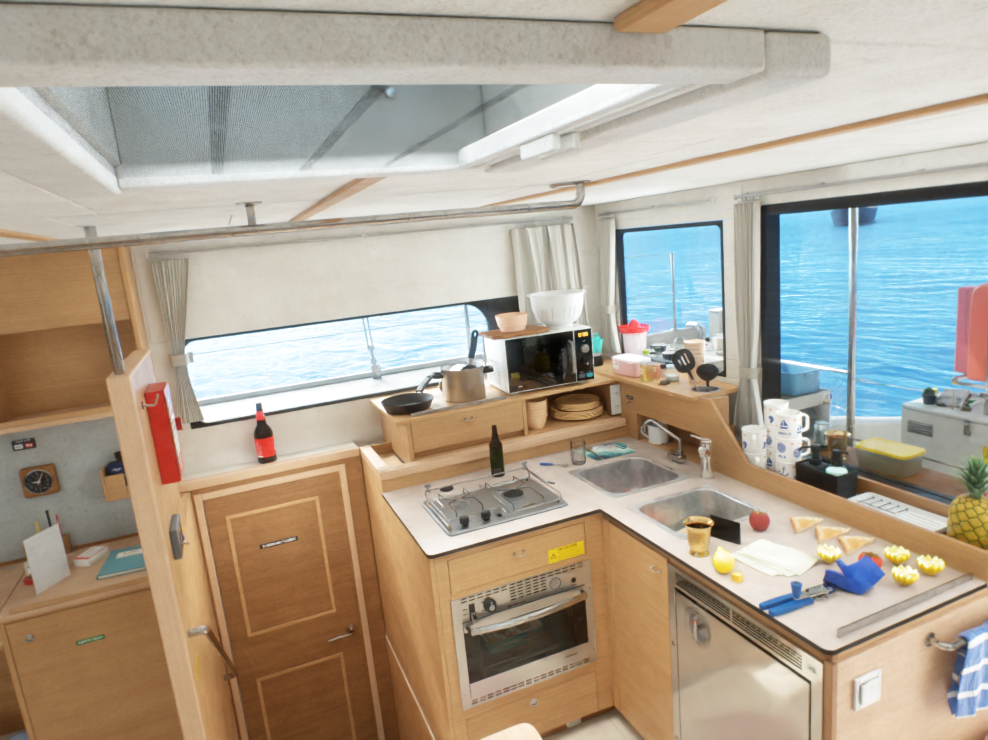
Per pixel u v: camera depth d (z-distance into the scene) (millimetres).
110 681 2363
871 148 1585
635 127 662
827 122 1026
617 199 3113
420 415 2789
